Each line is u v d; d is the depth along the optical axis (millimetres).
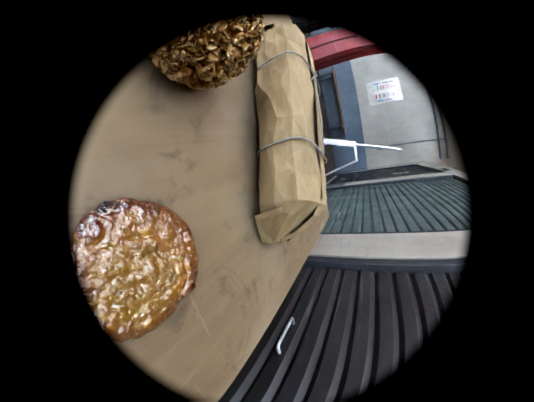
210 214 162
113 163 96
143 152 112
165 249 113
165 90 125
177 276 119
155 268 105
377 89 4087
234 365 173
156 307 104
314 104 232
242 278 196
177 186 135
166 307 111
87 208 83
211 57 98
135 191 108
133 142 106
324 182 237
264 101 212
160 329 113
